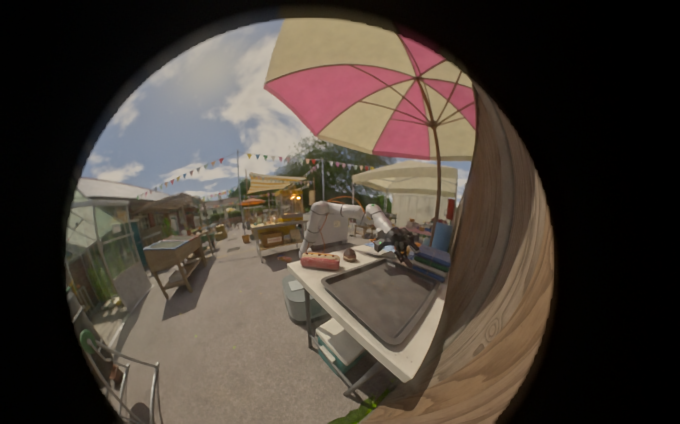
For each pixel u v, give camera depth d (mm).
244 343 821
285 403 440
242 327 973
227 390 448
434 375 164
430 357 271
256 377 579
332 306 300
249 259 2563
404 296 297
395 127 896
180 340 679
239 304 1263
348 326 248
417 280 360
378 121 889
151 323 694
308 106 679
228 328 940
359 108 739
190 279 1747
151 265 920
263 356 736
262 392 489
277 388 527
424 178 2687
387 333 202
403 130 881
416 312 229
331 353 557
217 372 545
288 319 1094
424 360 307
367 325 213
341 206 606
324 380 581
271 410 390
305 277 439
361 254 631
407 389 243
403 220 5369
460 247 711
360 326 235
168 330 721
